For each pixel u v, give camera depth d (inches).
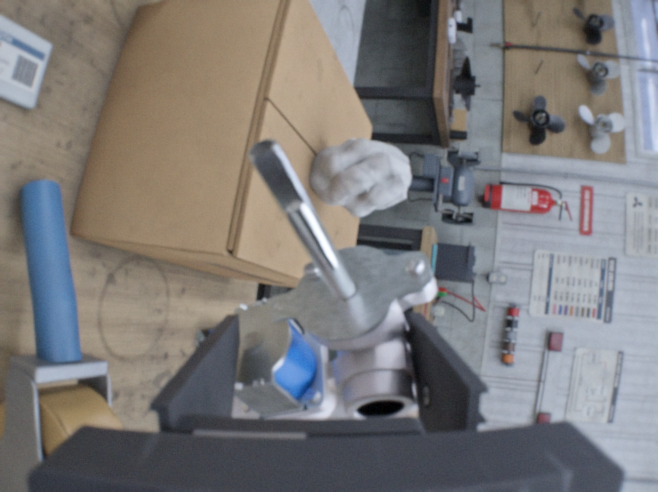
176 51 12.53
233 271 16.20
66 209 12.22
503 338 94.09
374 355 5.76
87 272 13.28
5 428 8.54
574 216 95.99
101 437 2.84
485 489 2.35
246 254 10.98
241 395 6.29
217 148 11.34
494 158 103.24
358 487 2.42
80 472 2.36
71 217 12.45
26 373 8.53
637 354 86.85
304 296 5.91
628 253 90.60
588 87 97.87
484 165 103.67
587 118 93.21
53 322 9.37
